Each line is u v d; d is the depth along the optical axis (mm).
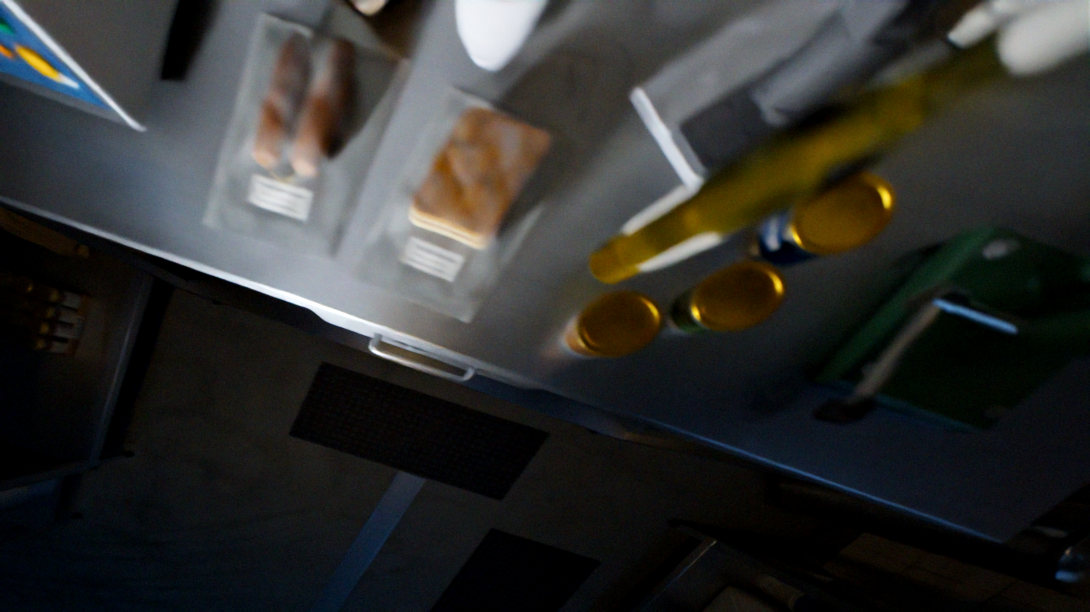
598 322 314
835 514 1062
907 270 321
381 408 1248
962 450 365
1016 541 740
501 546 1386
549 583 1424
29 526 1324
